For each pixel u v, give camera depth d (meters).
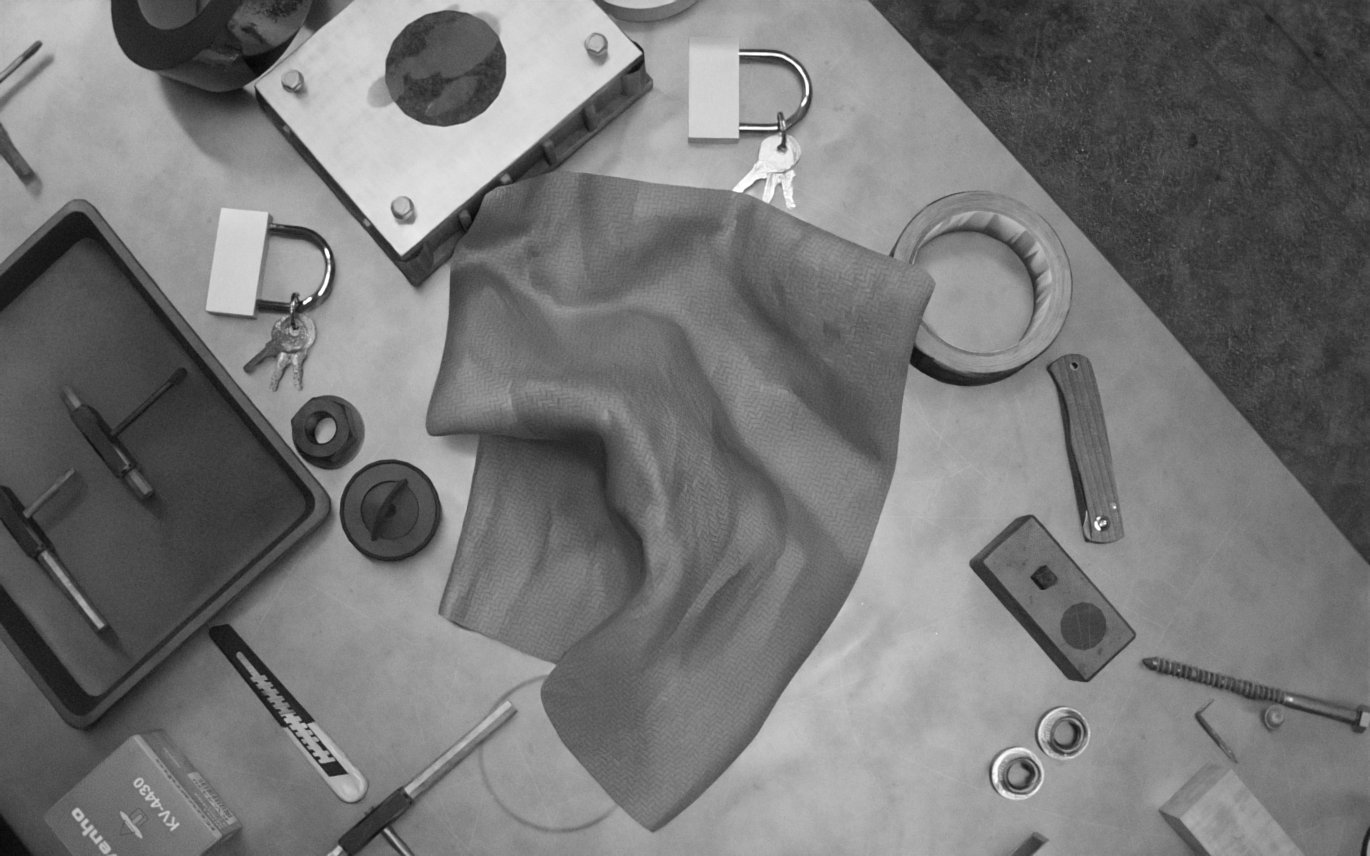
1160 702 0.992
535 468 1.002
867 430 0.982
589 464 0.982
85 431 0.985
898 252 0.968
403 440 1.009
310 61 0.970
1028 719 0.991
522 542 0.993
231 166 1.026
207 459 1.005
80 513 1.002
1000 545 0.962
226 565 0.999
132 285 1.014
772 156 1.016
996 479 1.006
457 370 0.953
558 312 1.008
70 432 1.007
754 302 0.991
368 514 0.977
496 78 0.969
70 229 1.004
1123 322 1.015
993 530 1.003
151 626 0.995
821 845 0.984
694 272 1.006
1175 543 1.001
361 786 0.981
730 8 1.035
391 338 1.015
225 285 1.005
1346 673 0.993
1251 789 0.986
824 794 0.987
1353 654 0.994
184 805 0.926
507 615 0.993
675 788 0.959
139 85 1.031
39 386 1.010
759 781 0.988
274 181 1.025
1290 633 0.996
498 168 0.964
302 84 0.957
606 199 0.993
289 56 0.971
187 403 1.008
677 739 0.955
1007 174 1.024
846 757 0.990
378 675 0.995
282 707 0.988
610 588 0.994
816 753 0.990
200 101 1.030
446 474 1.007
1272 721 0.974
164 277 1.019
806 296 0.964
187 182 1.025
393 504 0.974
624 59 0.970
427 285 1.018
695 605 0.942
